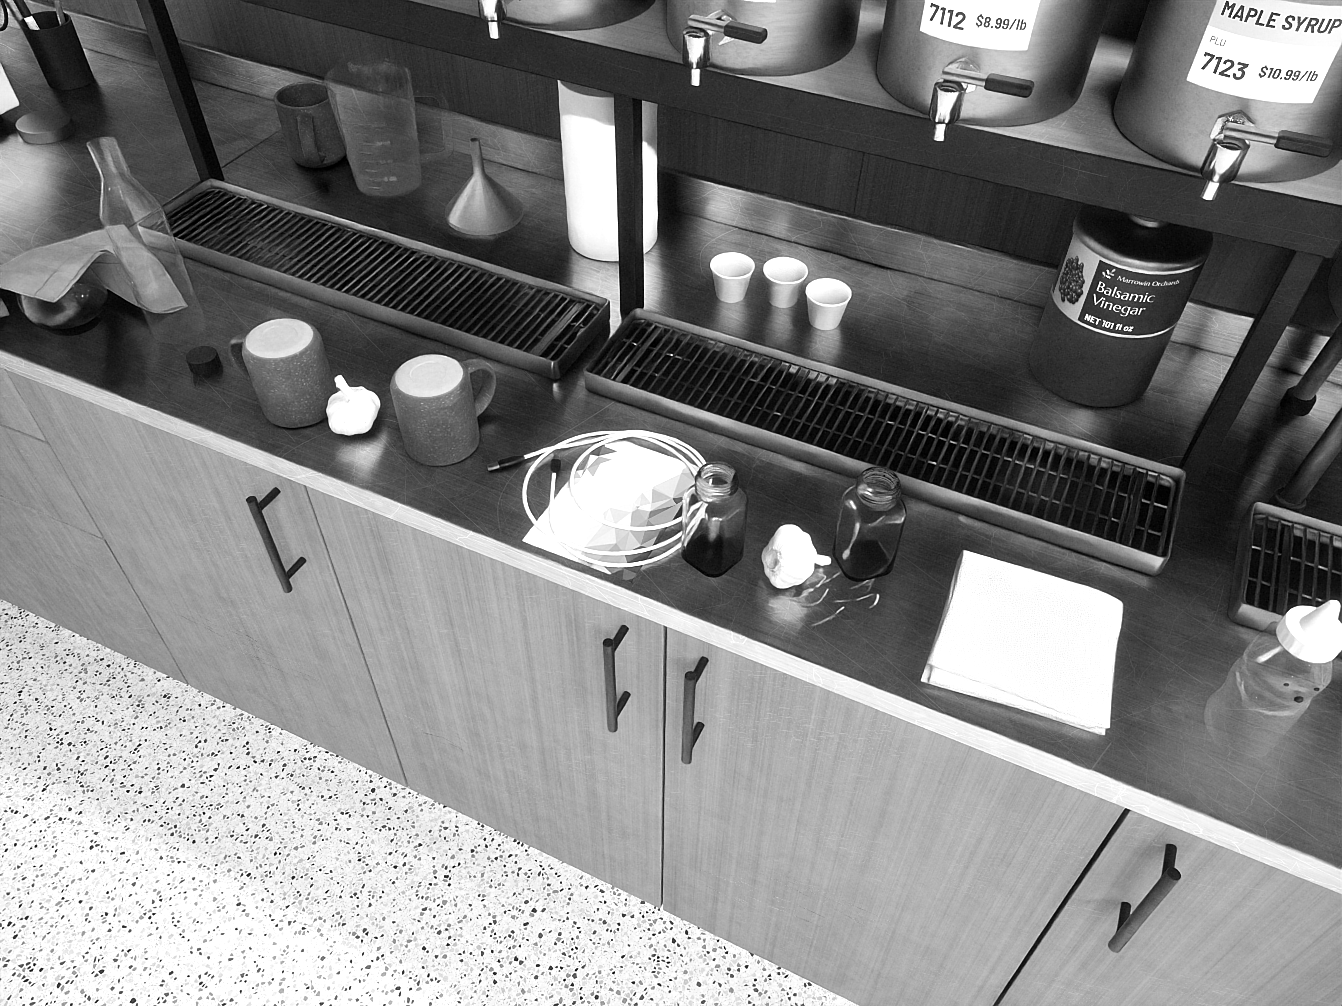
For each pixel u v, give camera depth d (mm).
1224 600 1040
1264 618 1001
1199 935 1046
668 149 1465
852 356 1294
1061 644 988
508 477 1142
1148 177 943
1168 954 1092
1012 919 1182
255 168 1575
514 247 1446
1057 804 1005
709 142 1429
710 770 1260
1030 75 955
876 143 1031
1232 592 1036
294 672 1630
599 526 1094
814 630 1007
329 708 1668
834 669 977
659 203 1517
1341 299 999
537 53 1131
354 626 1427
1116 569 1065
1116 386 1206
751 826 1310
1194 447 1119
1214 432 1097
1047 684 956
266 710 1800
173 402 1217
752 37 954
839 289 1329
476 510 1108
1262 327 1003
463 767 1591
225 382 1242
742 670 1088
